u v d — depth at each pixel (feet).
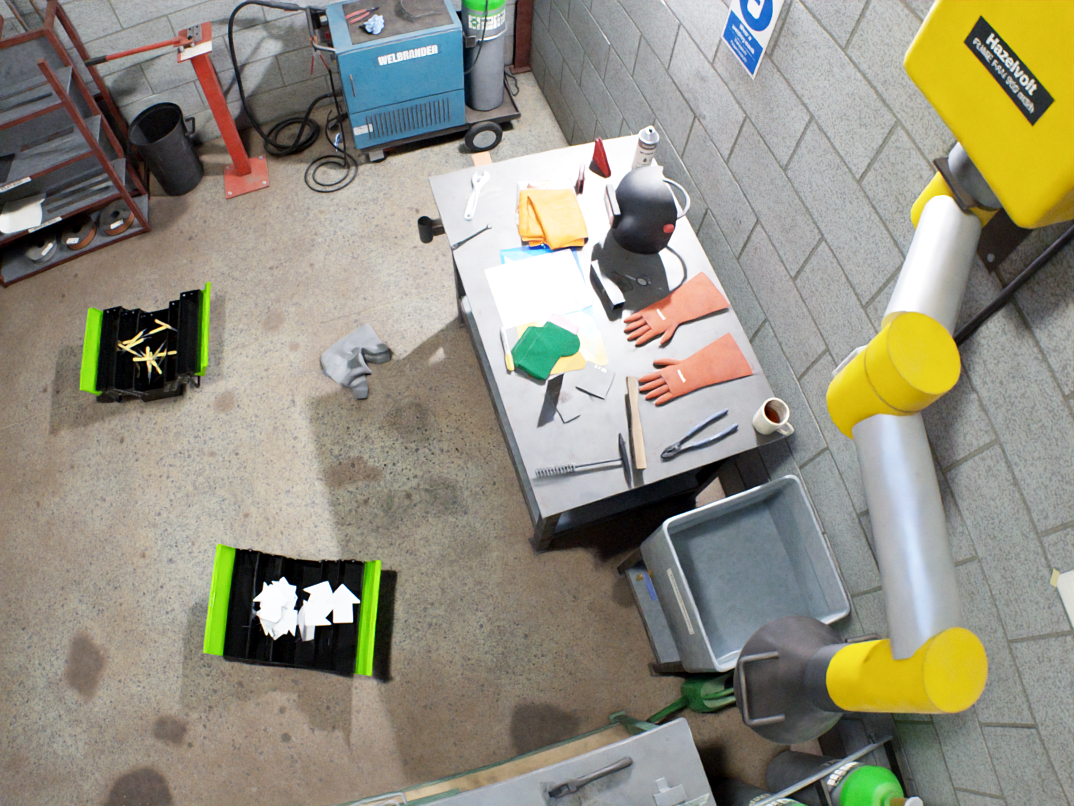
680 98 7.117
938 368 2.693
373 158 10.872
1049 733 3.891
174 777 7.319
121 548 8.400
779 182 5.874
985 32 2.276
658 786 4.830
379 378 9.573
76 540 8.371
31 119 8.055
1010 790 4.366
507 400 6.369
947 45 2.508
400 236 10.484
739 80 5.893
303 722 7.782
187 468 8.902
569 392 6.434
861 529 6.109
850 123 4.645
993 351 3.932
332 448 9.151
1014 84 2.242
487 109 10.990
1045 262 3.249
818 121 5.014
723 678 7.627
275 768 7.521
